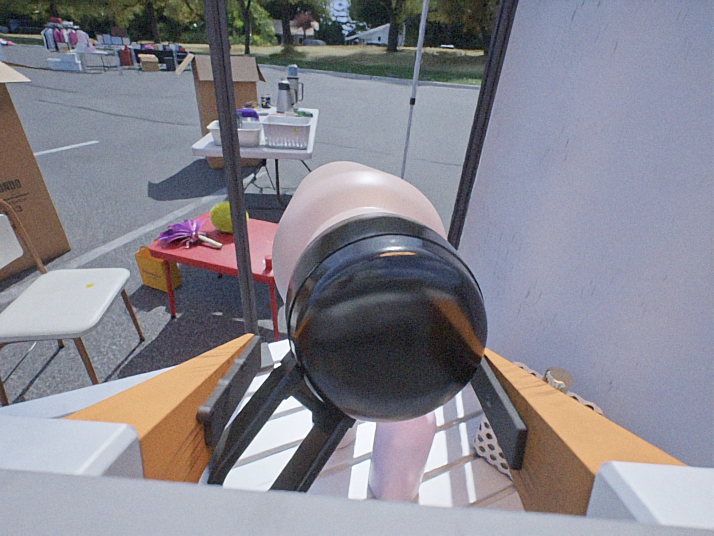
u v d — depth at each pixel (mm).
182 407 63
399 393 82
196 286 2233
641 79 414
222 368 80
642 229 432
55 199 3246
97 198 3318
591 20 447
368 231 82
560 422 61
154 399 62
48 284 1442
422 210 127
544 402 68
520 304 622
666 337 436
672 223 402
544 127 531
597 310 500
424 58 24416
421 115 8707
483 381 87
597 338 504
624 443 55
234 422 83
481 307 79
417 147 5788
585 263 511
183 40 44416
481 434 503
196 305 2075
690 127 376
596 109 459
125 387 588
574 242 522
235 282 2293
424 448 394
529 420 67
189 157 4605
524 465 68
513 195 607
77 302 1357
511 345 661
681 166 388
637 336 459
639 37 407
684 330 419
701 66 362
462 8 23837
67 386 1557
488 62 570
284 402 581
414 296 75
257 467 490
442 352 80
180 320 1958
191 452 67
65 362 1668
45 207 2299
